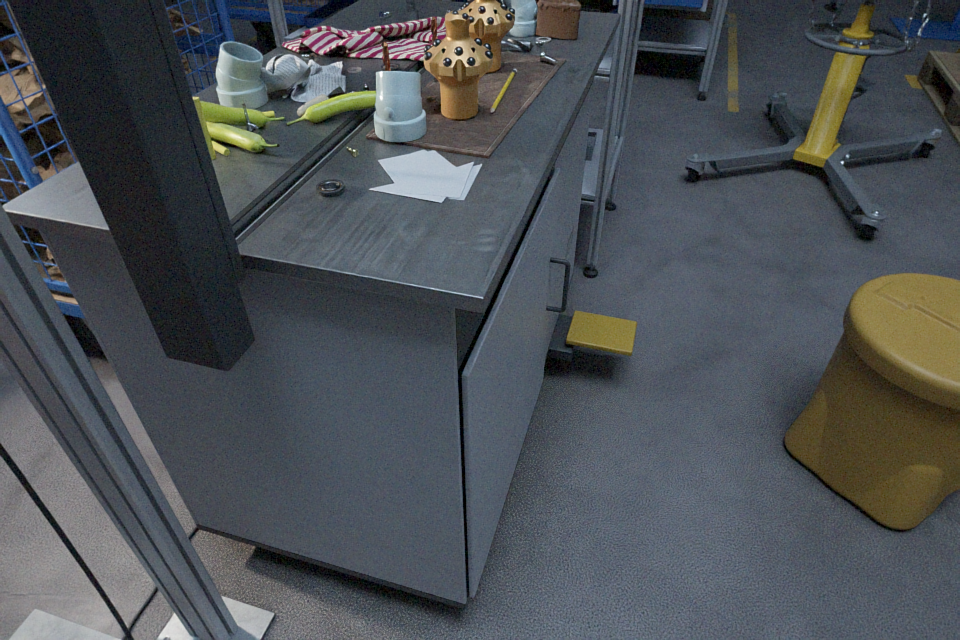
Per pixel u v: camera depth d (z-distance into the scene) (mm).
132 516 867
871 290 1271
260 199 757
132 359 899
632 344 1519
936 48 3688
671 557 1259
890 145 2481
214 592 1051
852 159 2596
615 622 1161
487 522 1065
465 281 630
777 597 1196
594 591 1206
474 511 928
